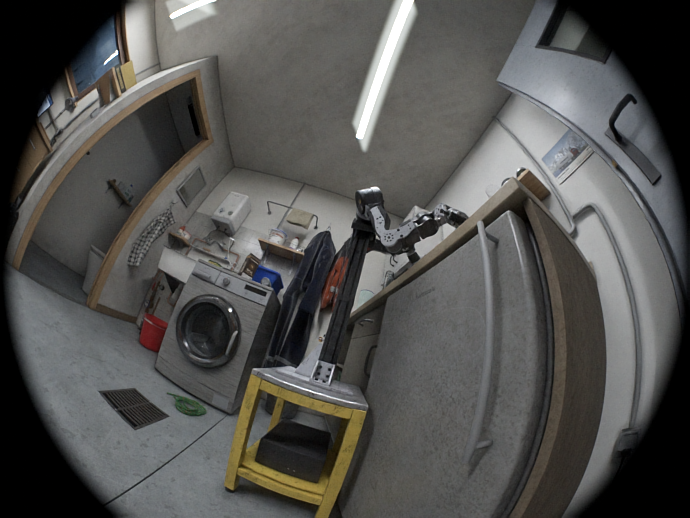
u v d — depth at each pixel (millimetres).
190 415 524
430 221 565
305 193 2244
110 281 796
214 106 1271
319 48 852
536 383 116
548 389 118
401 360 433
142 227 1086
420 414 270
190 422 476
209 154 1629
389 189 2075
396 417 332
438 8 351
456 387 229
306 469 329
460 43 557
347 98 1255
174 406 510
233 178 2130
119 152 894
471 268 306
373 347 689
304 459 347
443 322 336
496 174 961
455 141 1325
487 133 1079
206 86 992
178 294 1224
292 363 1393
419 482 160
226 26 527
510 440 98
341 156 1840
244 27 590
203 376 789
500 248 243
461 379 228
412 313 477
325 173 2096
